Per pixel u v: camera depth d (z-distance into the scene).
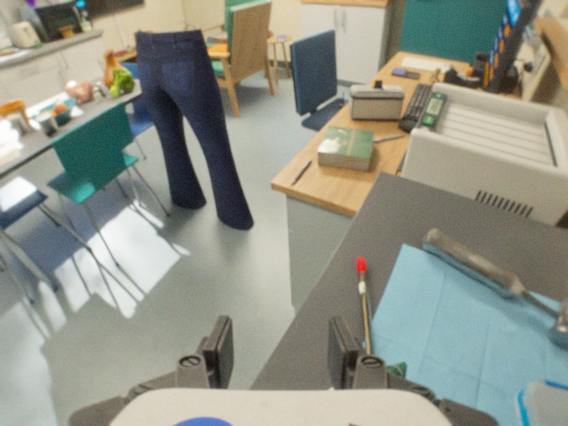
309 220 0.904
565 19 1.058
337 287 0.422
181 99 1.253
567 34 0.881
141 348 1.285
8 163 1.137
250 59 2.703
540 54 1.100
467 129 0.668
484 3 2.177
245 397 0.086
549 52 0.802
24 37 2.306
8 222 1.286
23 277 1.611
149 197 2.060
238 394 0.087
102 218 1.941
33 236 1.866
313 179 0.869
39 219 1.992
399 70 1.489
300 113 1.715
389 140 1.001
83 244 1.777
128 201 2.048
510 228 0.473
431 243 0.431
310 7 2.847
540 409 0.251
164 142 1.612
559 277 0.396
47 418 1.069
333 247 0.924
